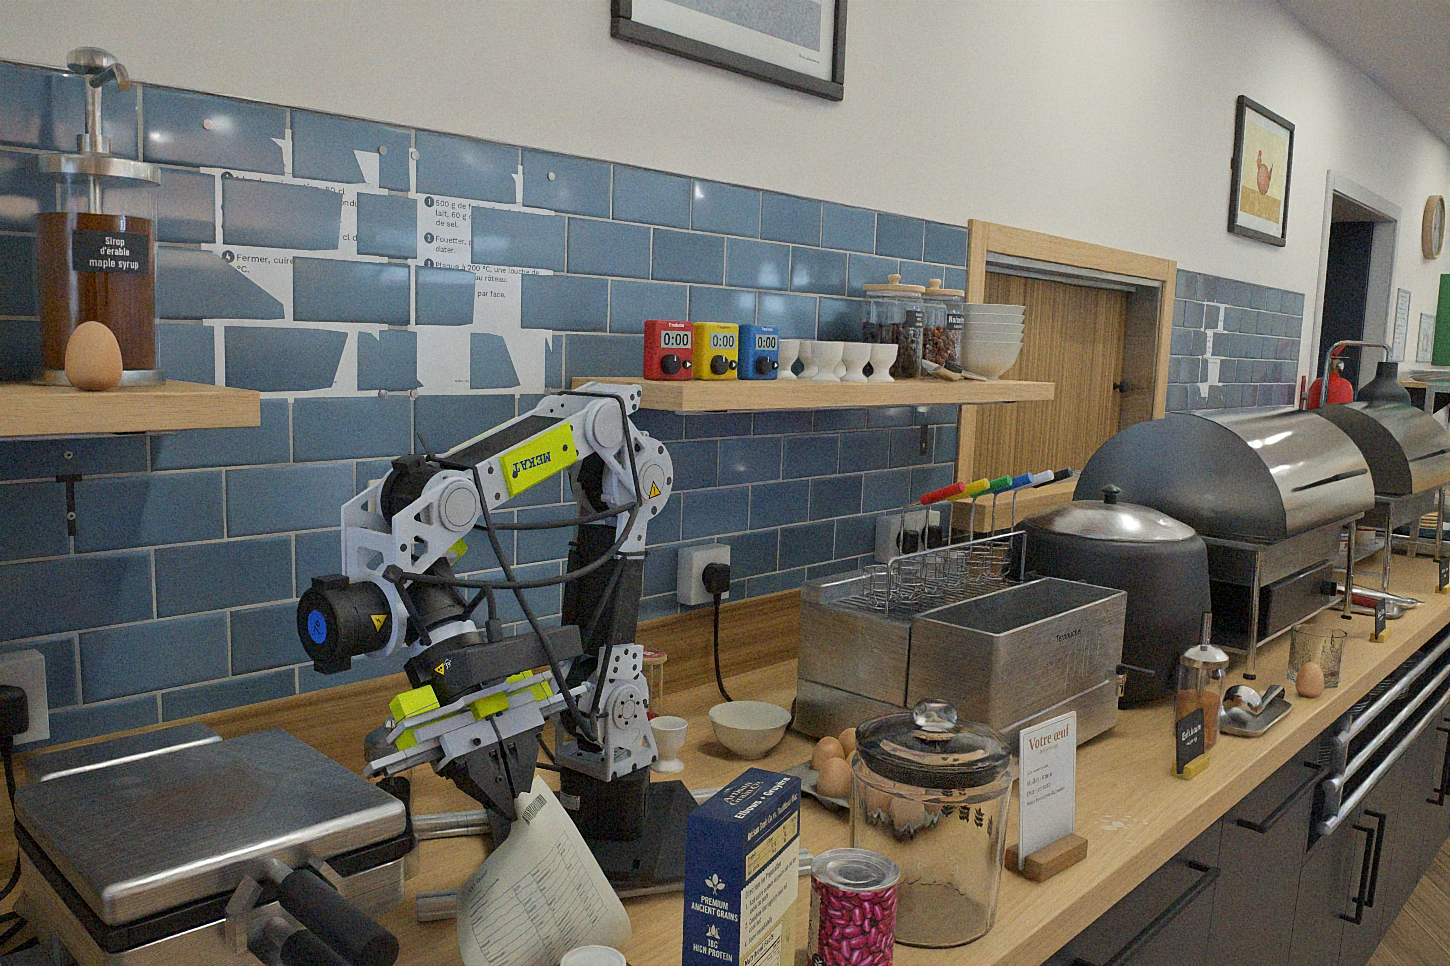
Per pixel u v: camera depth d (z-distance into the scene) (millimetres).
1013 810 1297
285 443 1207
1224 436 1870
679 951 972
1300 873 1839
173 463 1121
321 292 1216
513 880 866
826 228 1839
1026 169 2302
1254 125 3220
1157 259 2811
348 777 794
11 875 1037
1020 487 1529
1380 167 4354
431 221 1305
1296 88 3498
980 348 1983
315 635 852
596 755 1128
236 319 1151
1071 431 2776
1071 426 2773
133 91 1049
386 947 602
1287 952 1847
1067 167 2431
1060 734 1166
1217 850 1477
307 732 1251
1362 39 3615
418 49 1269
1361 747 1982
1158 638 1626
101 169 926
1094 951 1199
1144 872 1219
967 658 1306
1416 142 4761
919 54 1980
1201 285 3066
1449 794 2743
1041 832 1151
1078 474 2778
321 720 1263
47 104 996
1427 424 2865
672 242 1591
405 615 872
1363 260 4657
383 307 1273
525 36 1373
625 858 1067
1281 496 1816
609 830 1104
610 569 1072
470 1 1310
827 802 1267
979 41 2118
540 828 882
